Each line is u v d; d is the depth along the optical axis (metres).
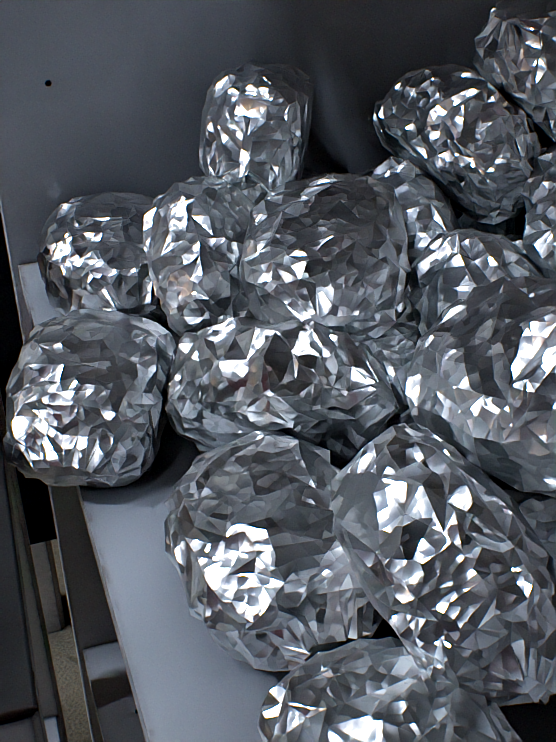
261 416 0.420
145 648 0.394
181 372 0.446
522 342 0.357
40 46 0.561
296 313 0.449
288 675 0.333
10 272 0.637
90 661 0.804
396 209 0.488
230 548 0.371
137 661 0.389
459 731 0.307
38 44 0.560
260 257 0.456
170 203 0.524
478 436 0.355
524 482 0.361
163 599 0.413
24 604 0.395
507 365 0.355
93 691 0.782
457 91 0.528
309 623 0.362
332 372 0.417
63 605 1.049
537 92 0.505
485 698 0.322
